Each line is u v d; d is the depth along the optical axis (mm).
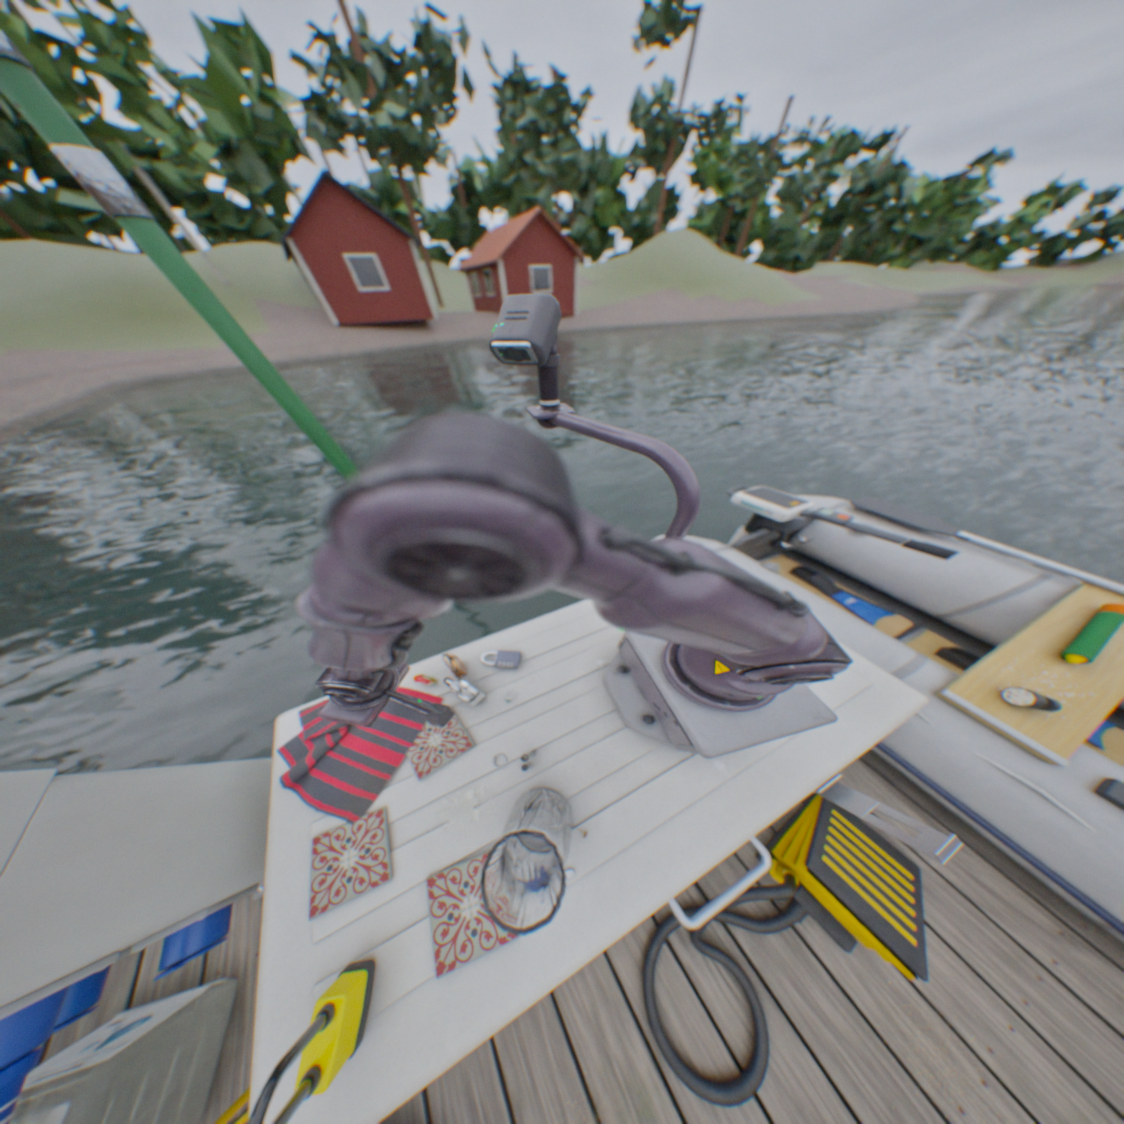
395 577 80
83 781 332
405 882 351
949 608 1038
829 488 2693
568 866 356
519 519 68
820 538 1278
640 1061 516
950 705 660
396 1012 288
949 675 710
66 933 272
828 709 334
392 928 327
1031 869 595
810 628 197
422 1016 286
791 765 425
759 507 1136
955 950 591
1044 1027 526
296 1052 227
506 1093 506
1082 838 529
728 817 385
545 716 484
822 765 424
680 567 121
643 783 415
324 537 2403
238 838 431
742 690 279
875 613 1169
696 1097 491
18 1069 247
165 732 1323
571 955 309
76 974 286
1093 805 534
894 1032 528
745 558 1052
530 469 73
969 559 1005
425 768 430
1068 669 688
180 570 2157
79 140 529
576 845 369
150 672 1548
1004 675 683
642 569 119
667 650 372
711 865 356
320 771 431
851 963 583
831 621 829
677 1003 556
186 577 2097
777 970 580
